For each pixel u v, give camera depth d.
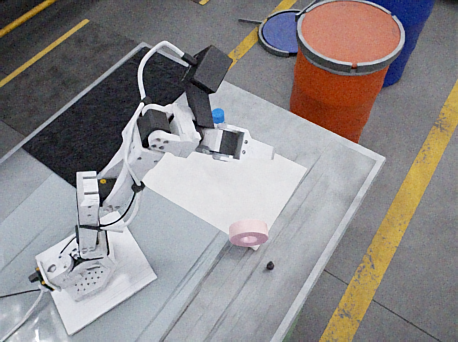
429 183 1.772
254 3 2.580
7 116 2.090
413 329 1.432
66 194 0.767
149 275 0.661
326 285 1.533
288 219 0.719
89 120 0.866
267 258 0.679
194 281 0.661
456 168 1.811
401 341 1.411
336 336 1.428
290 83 2.157
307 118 1.665
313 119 1.641
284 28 2.390
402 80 2.139
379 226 1.664
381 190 1.761
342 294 1.512
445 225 1.656
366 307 1.480
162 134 0.402
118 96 0.904
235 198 0.747
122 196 0.468
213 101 0.891
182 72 0.942
